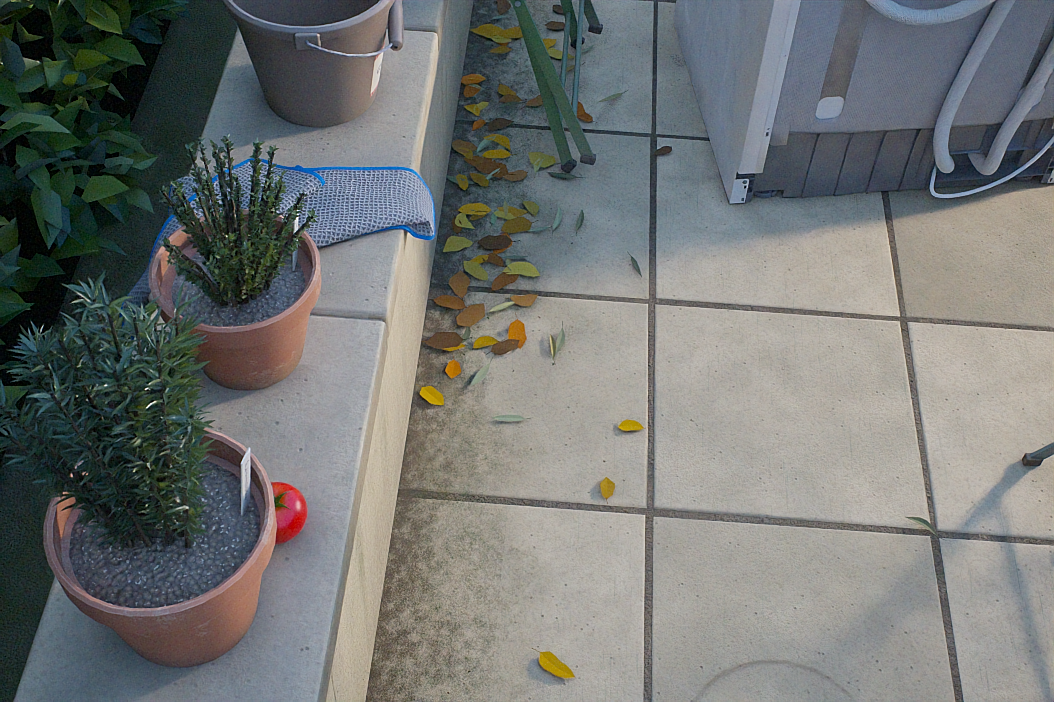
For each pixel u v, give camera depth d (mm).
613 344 2155
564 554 1906
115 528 1081
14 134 1579
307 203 1535
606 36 2656
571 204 2355
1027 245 2325
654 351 2150
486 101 2518
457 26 2388
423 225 1554
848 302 2226
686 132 2483
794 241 2312
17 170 1593
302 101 1595
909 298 2239
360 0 1653
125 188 1717
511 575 1882
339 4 1670
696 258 2281
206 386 1380
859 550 1926
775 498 1976
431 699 1760
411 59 1725
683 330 2178
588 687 1778
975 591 1889
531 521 1940
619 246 2293
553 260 2268
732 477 1997
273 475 1313
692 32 2535
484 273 2234
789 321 2197
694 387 2103
